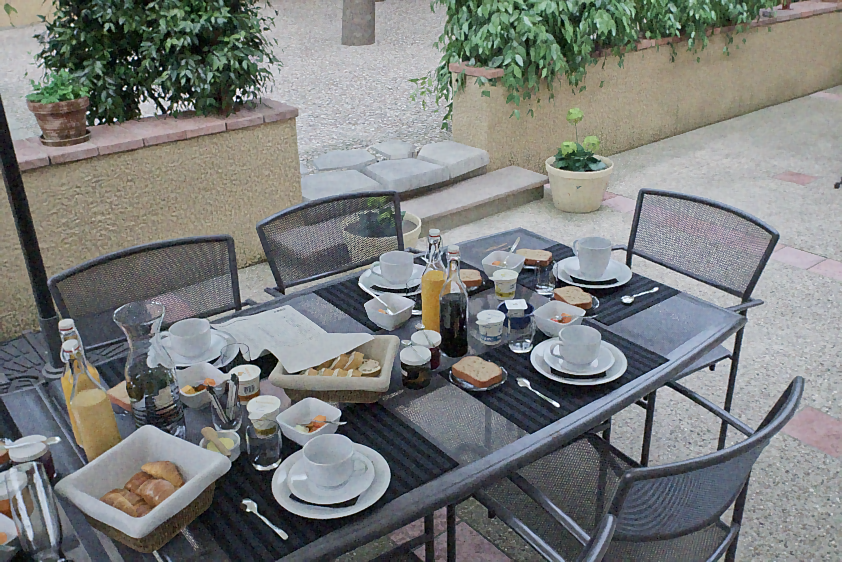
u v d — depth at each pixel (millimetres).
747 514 2459
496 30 4784
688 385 3111
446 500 1461
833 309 3651
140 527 1269
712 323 2018
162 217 3819
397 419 1670
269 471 1525
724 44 6364
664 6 5747
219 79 3803
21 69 7954
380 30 9850
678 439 2805
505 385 1778
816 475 2617
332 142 5313
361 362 1829
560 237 4488
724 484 1508
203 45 3894
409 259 2242
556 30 4910
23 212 2826
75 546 1360
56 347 3024
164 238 3859
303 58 8193
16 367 3214
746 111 6893
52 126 3463
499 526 2434
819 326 3511
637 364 1846
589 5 5055
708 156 5812
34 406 1744
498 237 2558
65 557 1334
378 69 7578
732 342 3402
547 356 1830
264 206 4159
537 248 2473
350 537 1367
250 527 1390
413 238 3899
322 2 12718
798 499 2516
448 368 1847
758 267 2350
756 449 1488
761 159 5721
